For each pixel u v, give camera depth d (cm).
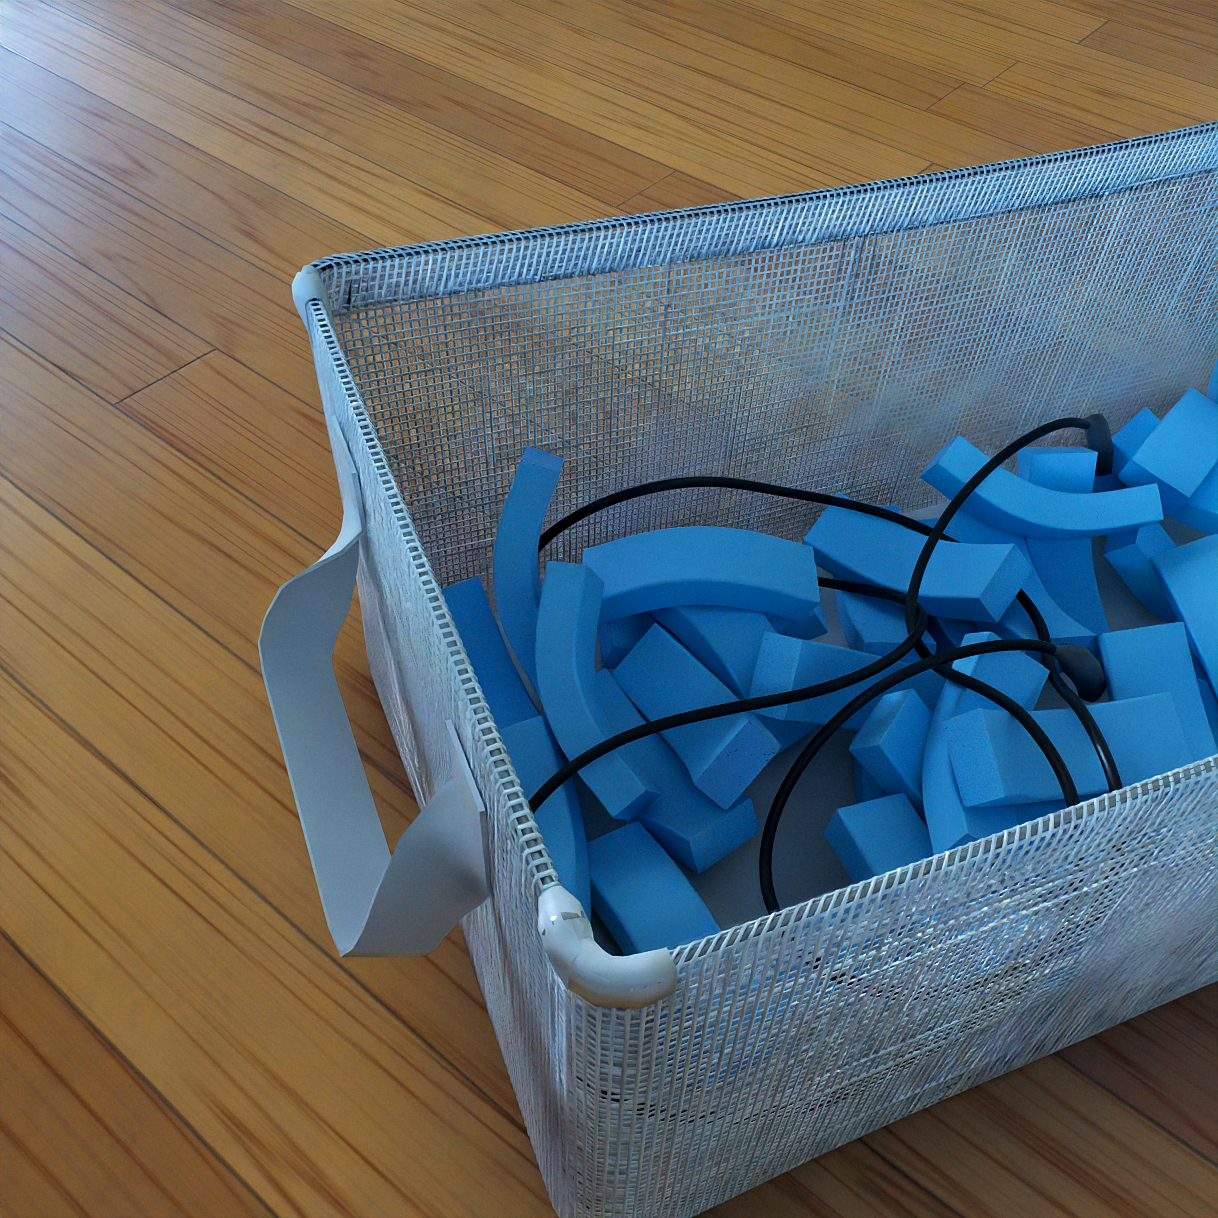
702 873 36.6
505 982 26.4
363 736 40.4
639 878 34.0
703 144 70.1
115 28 77.2
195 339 55.0
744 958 18.6
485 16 81.2
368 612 35.5
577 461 39.6
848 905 18.9
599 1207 27.2
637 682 39.1
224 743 39.9
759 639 39.2
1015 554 39.3
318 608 31.6
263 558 45.8
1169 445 43.7
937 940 21.7
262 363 54.0
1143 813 21.1
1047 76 78.7
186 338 55.1
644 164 68.2
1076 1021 31.4
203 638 43.0
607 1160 24.5
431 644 23.2
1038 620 38.6
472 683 21.4
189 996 34.0
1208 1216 31.2
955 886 20.0
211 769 39.2
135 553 45.7
